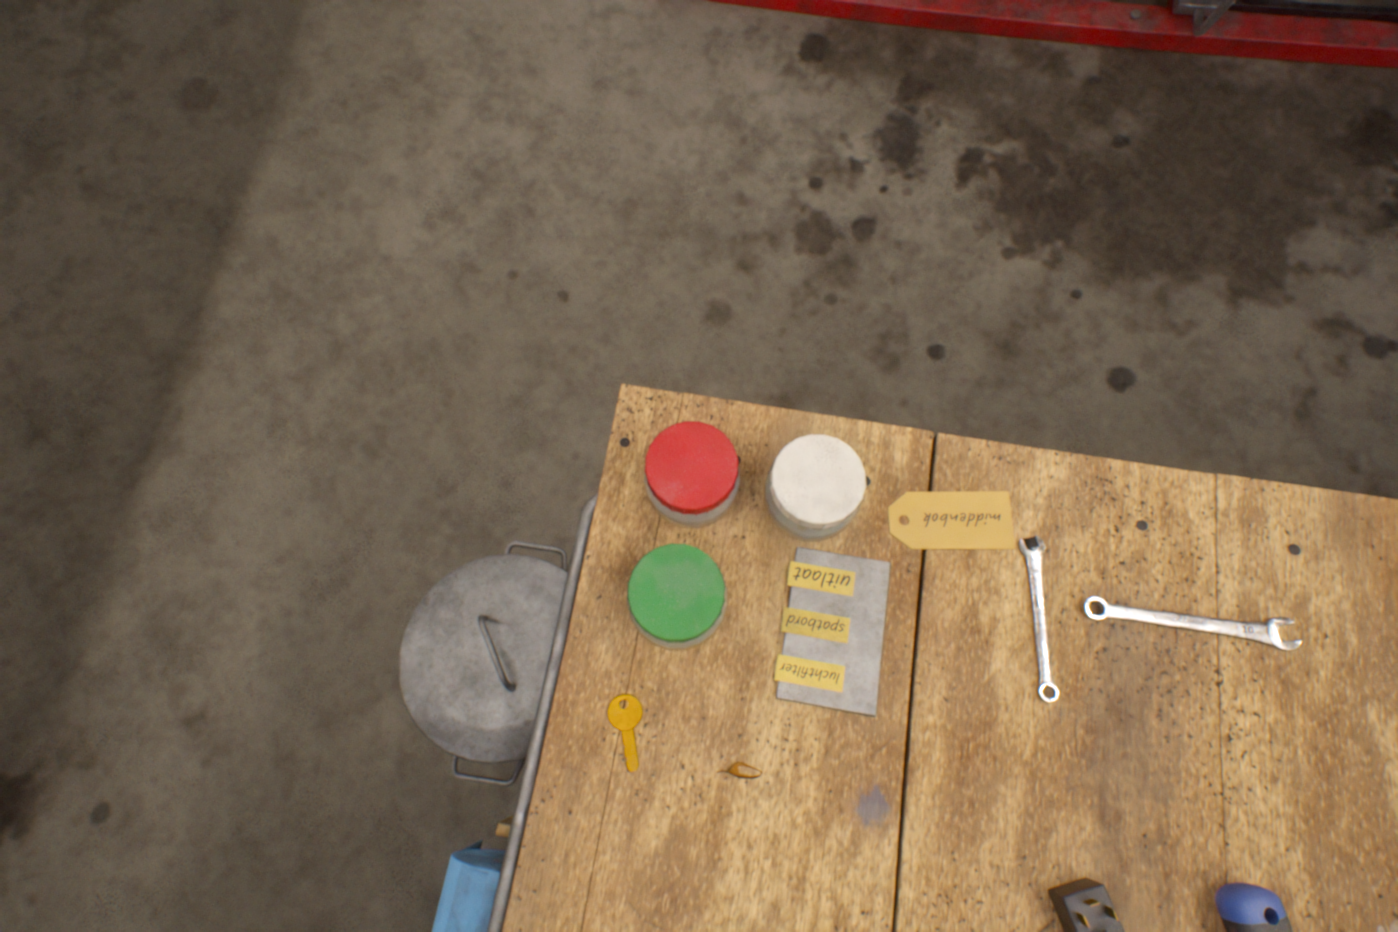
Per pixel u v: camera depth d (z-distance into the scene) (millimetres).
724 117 1774
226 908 1366
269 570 1511
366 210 1713
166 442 1578
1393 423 1582
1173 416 1587
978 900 590
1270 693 628
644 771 612
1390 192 1710
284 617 1488
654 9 1847
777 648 636
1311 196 1710
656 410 690
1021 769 613
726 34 1829
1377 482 1551
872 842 600
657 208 1715
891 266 1677
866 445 681
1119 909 590
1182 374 1610
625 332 1639
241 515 1539
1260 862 598
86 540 1528
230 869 1381
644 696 627
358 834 1392
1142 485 671
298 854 1385
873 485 672
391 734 1433
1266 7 1761
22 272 1671
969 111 1773
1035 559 651
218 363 1621
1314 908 591
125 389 1606
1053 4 1787
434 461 1566
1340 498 668
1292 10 1761
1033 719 622
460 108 1779
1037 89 1786
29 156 1740
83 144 1749
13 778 1422
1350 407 1590
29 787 1418
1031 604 645
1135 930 586
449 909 839
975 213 1708
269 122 1767
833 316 1647
